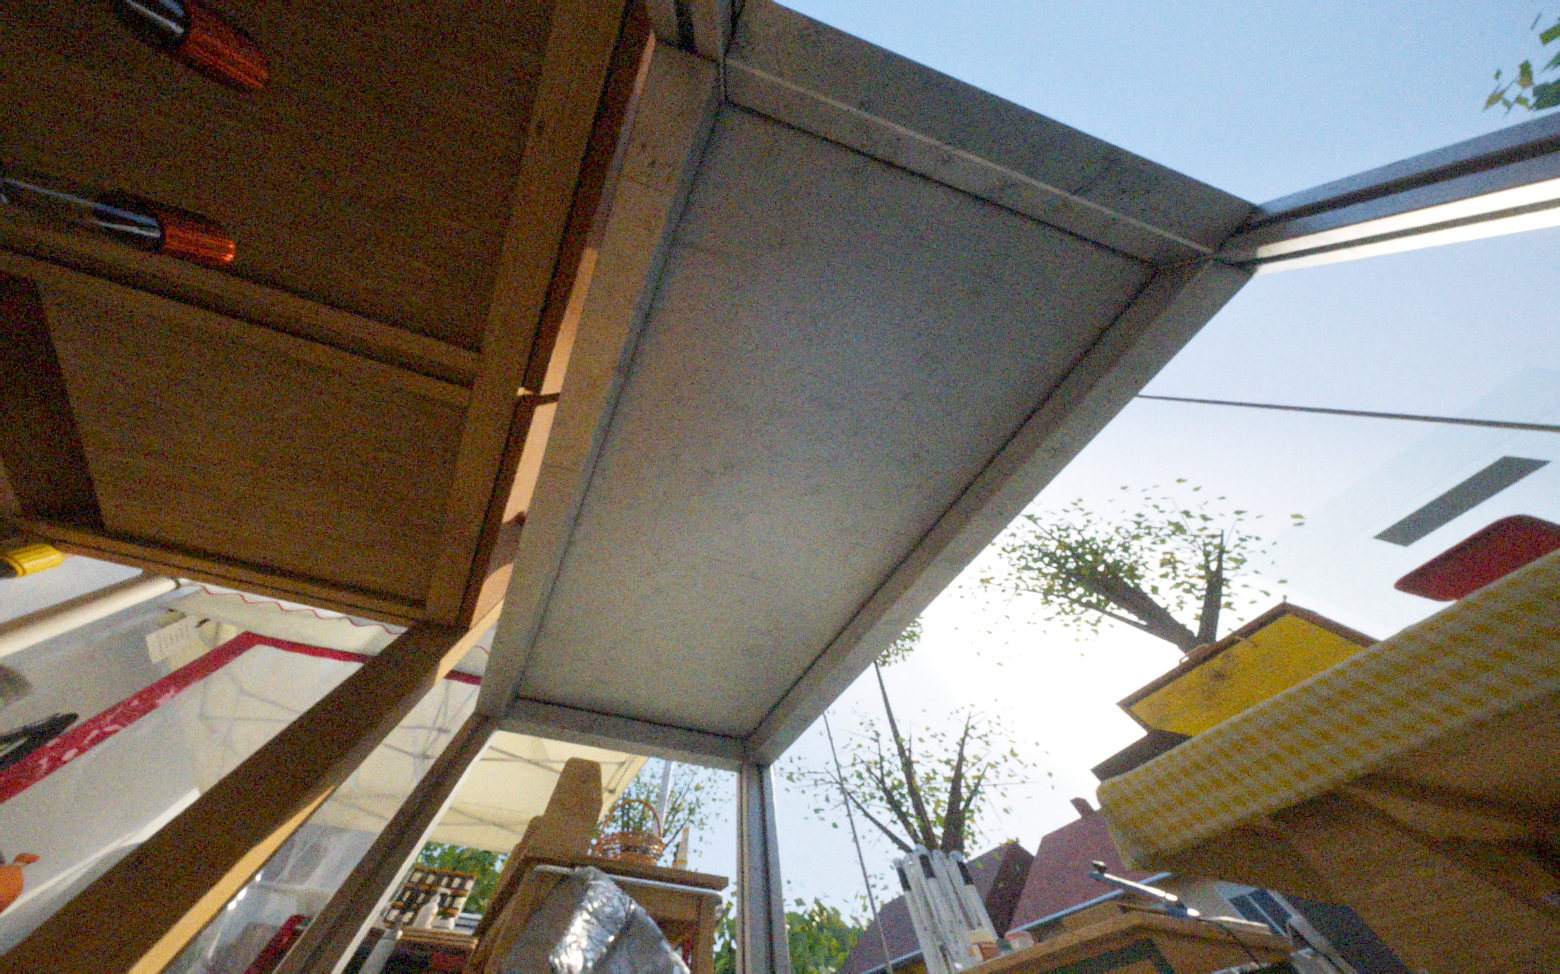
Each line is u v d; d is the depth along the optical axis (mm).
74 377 394
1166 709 981
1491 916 437
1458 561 571
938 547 380
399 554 493
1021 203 264
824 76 220
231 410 407
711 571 435
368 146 304
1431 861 478
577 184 304
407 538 481
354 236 332
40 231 323
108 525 480
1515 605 481
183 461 437
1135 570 4614
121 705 1685
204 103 294
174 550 487
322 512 465
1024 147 232
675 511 399
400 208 322
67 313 365
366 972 1021
